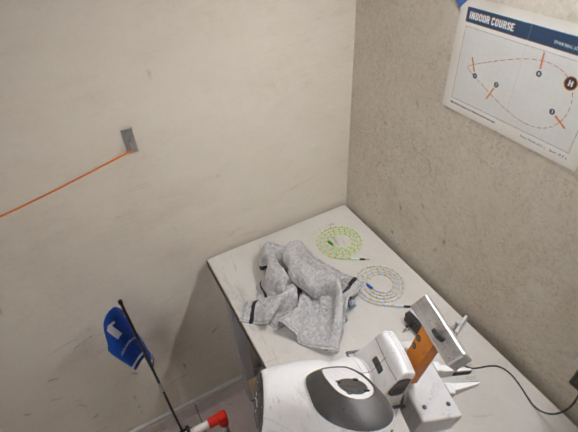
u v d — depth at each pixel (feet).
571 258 2.490
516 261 2.865
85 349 4.132
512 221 2.780
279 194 4.194
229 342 5.173
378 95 3.572
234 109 3.439
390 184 3.861
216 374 5.425
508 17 2.324
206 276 4.354
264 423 1.603
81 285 3.693
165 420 5.393
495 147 2.699
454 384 2.003
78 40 2.657
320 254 4.095
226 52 3.145
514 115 2.498
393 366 1.703
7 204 3.013
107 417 4.875
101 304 3.914
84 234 3.431
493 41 2.454
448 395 1.907
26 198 3.052
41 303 3.604
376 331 3.423
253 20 3.106
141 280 3.979
